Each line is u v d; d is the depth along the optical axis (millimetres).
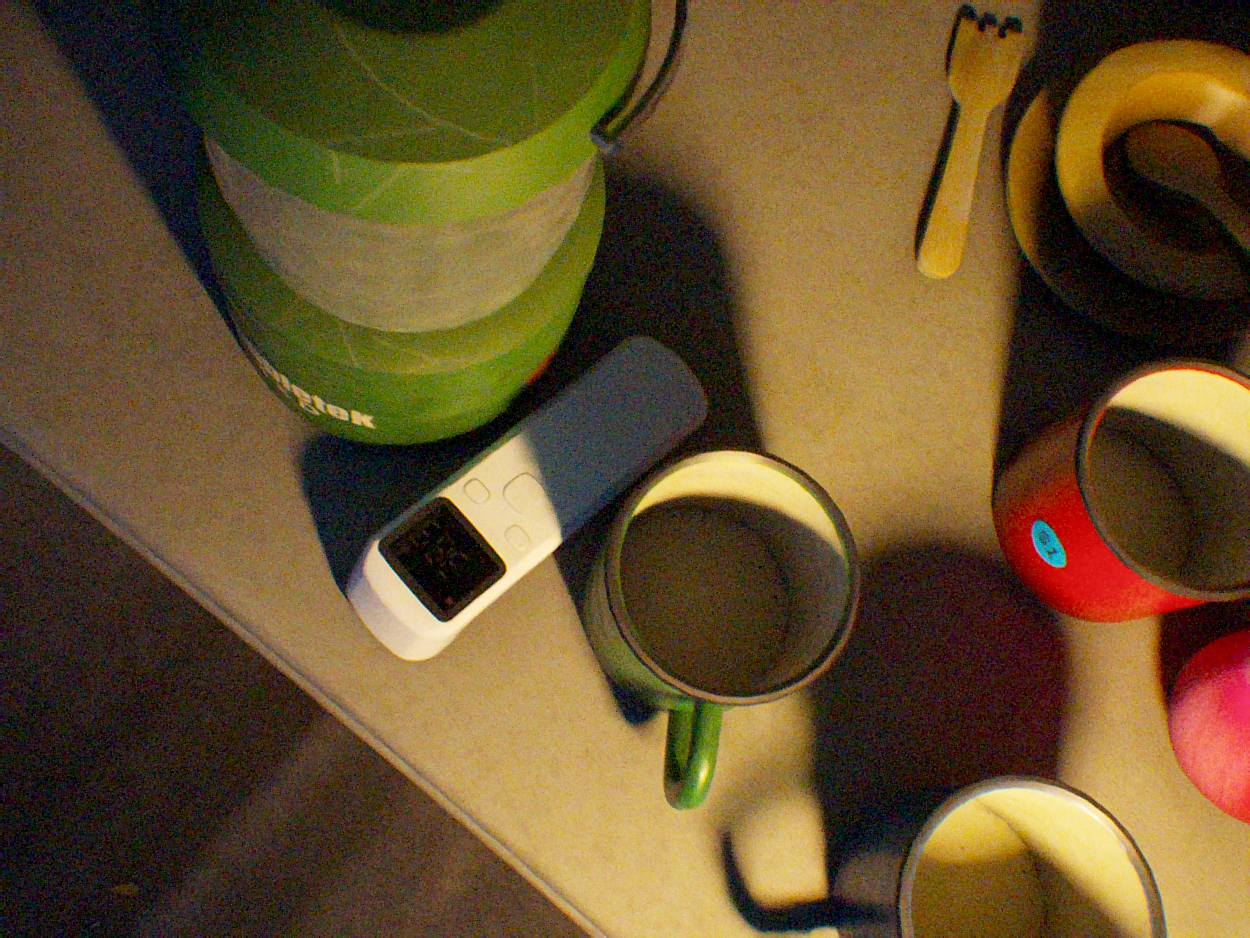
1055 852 520
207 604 540
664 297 578
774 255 590
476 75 331
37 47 564
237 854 1198
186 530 527
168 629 1233
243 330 496
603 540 533
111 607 1231
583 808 524
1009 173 602
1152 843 553
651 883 521
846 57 618
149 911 1178
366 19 326
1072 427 520
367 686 523
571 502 525
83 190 552
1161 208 608
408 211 342
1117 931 485
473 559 509
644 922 517
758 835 531
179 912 1181
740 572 551
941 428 582
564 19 339
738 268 586
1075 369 598
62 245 546
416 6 328
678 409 546
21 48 562
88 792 1193
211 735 1217
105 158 557
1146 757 561
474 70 330
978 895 534
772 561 553
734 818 531
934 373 588
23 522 1237
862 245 597
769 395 575
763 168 599
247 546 529
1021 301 602
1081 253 597
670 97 601
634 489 474
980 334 595
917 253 596
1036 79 629
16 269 541
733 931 521
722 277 584
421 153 330
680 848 526
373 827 1219
